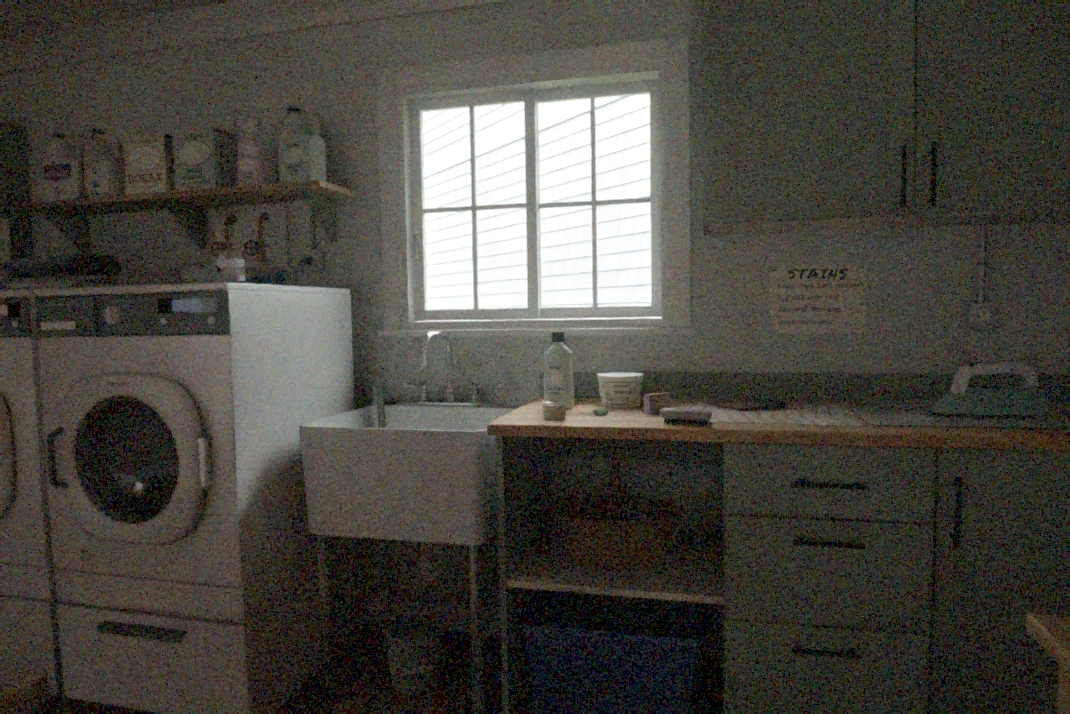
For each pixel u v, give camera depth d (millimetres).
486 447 2059
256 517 2073
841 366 2312
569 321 2524
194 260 2890
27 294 2124
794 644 1824
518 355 2579
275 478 2164
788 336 2346
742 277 2368
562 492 2575
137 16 2873
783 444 1796
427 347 2374
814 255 2308
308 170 2532
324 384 2438
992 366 1871
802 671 1823
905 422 1815
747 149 2038
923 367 2251
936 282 2224
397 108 2626
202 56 2814
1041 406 1826
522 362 2577
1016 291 2169
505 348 2589
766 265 2347
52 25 2930
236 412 1987
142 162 2710
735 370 2395
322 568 2214
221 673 2048
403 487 2094
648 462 2490
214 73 2806
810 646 1814
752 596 1841
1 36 3022
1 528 2220
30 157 3063
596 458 2535
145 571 2089
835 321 2303
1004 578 1697
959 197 1904
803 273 2318
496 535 2650
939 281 2221
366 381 2661
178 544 2052
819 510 1785
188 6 2796
